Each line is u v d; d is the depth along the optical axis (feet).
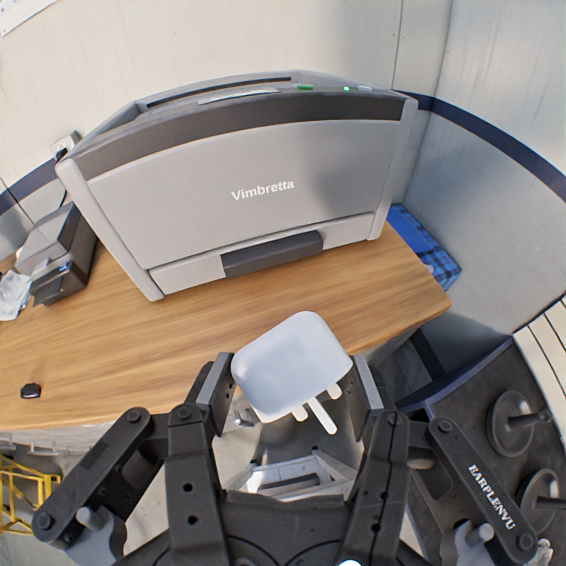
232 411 1.529
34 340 0.997
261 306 1.097
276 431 3.222
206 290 1.163
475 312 2.355
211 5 0.855
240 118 0.590
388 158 0.848
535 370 1.485
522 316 1.676
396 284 1.135
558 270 1.190
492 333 2.124
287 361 0.297
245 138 0.642
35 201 1.421
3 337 0.998
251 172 0.748
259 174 0.764
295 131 0.668
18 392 0.790
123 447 0.176
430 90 1.757
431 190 2.536
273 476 2.297
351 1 0.962
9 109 0.716
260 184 0.799
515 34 0.576
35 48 0.509
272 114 0.606
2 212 1.262
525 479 0.978
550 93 0.656
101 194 0.599
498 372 1.642
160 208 0.734
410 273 1.172
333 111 0.642
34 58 0.564
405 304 1.065
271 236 1.028
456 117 1.708
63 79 0.837
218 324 1.050
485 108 1.335
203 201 0.777
